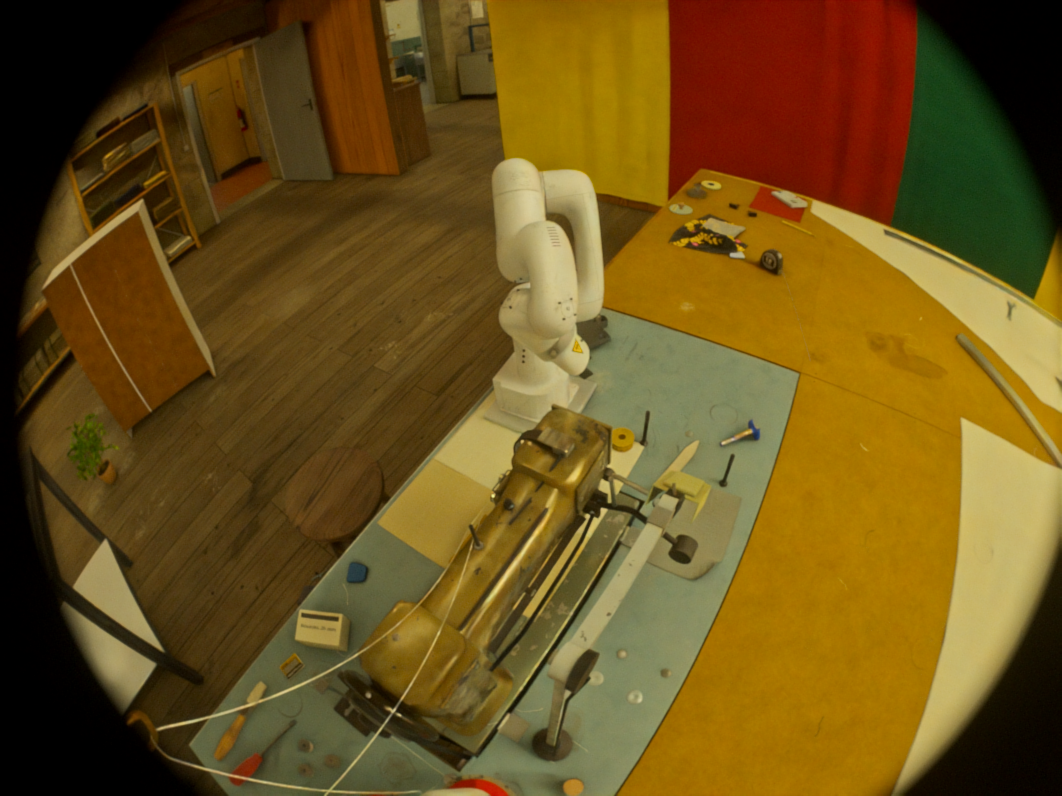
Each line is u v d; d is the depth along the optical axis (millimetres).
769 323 1223
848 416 978
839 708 548
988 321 1195
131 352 2021
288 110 4421
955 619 588
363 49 3649
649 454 962
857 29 1697
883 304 1270
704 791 499
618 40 2618
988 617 559
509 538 604
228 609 1513
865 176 2347
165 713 1107
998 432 869
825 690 579
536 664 686
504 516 628
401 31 9973
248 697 601
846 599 687
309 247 3641
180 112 3508
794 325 1213
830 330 1192
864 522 788
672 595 751
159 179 3446
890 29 1558
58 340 2772
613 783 531
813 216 1698
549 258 678
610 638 709
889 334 1168
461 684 498
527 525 617
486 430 1035
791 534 800
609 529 853
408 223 3692
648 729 591
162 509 1856
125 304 1874
